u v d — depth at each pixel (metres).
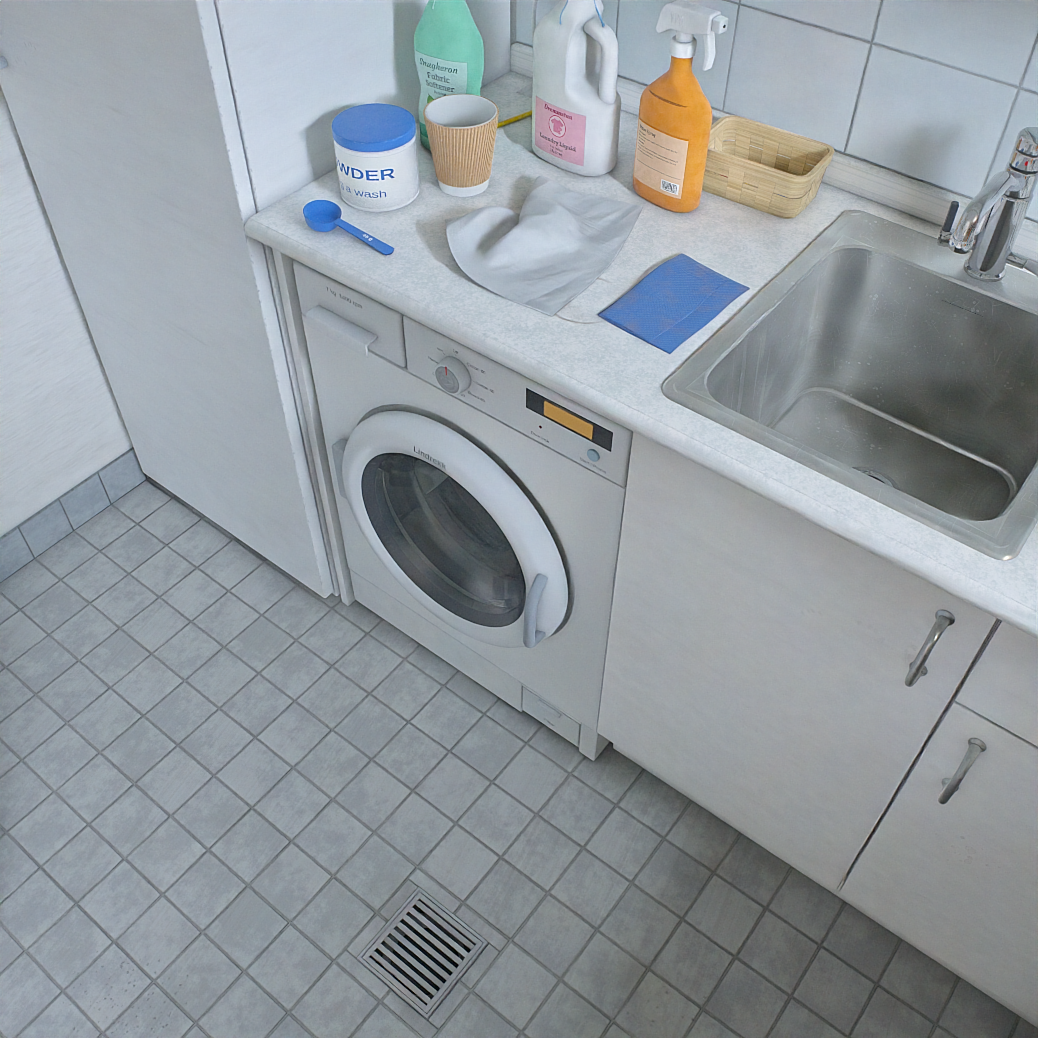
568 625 1.610
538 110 1.474
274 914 1.672
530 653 1.745
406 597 1.922
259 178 1.404
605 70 1.386
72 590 2.120
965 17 1.250
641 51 1.566
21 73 1.564
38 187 1.764
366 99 1.496
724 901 1.691
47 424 2.047
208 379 1.791
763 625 1.280
